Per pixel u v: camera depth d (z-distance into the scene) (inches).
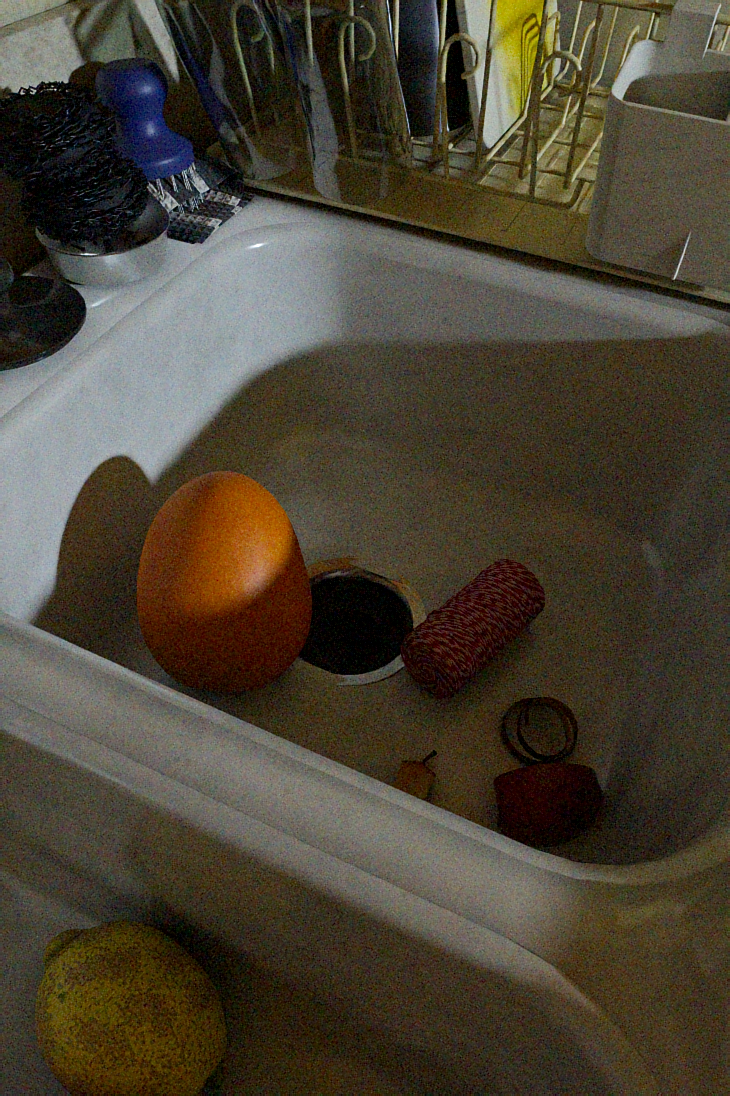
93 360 16.84
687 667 16.65
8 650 11.61
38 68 18.09
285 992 14.05
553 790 16.64
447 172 19.78
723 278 17.64
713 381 18.98
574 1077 9.14
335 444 25.46
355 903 9.66
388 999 11.70
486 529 23.51
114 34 19.89
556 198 21.70
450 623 18.80
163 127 19.75
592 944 9.13
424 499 24.27
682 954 9.08
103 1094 12.01
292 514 23.68
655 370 19.67
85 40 19.08
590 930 9.24
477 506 24.05
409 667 19.47
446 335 21.59
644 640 20.55
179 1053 12.28
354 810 10.15
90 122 15.99
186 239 20.12
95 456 17.70
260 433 24.66
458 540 23.19
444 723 19.12
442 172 22.60
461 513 23.92
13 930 15.54
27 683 11.25
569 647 20.73
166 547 16.01
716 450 19.56
